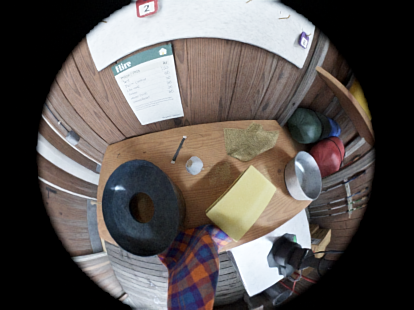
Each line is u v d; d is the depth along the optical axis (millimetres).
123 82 151
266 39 90
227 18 57
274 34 68
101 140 296
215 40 122
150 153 307
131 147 319
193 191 252
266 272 165
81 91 83
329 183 150
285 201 227
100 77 100
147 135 346
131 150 313
